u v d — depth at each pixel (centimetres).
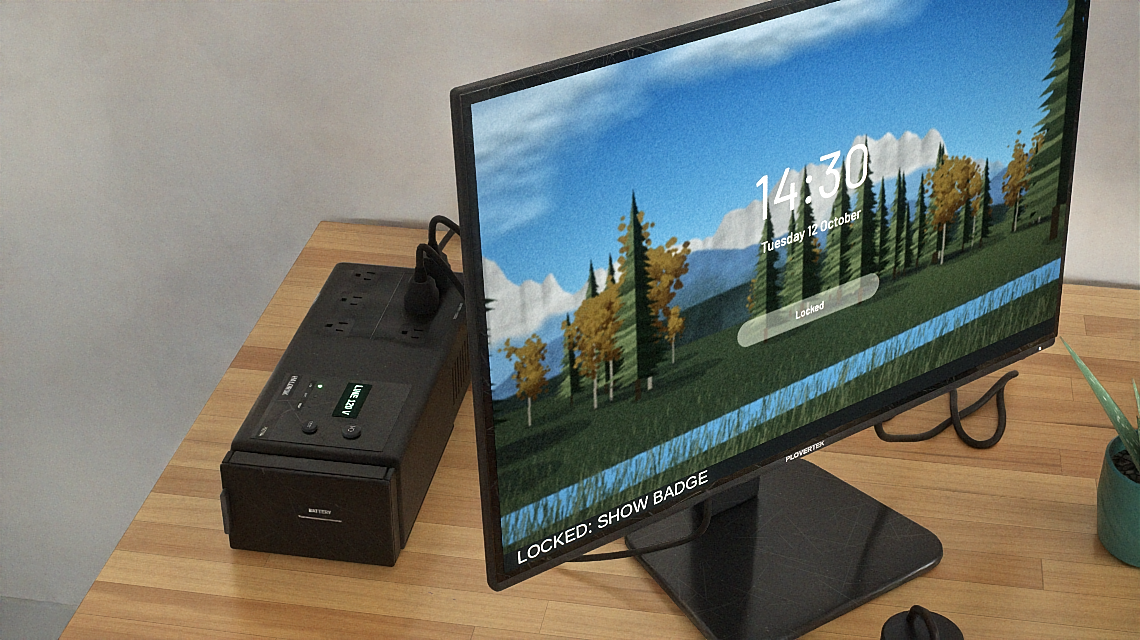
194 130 205.9
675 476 136.6
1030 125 145.7
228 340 220.5
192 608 146.9
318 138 203.5
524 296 121.2
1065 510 158.0
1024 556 152.5
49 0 200.5
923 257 144.0
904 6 132.0
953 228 144.8
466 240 117.2
